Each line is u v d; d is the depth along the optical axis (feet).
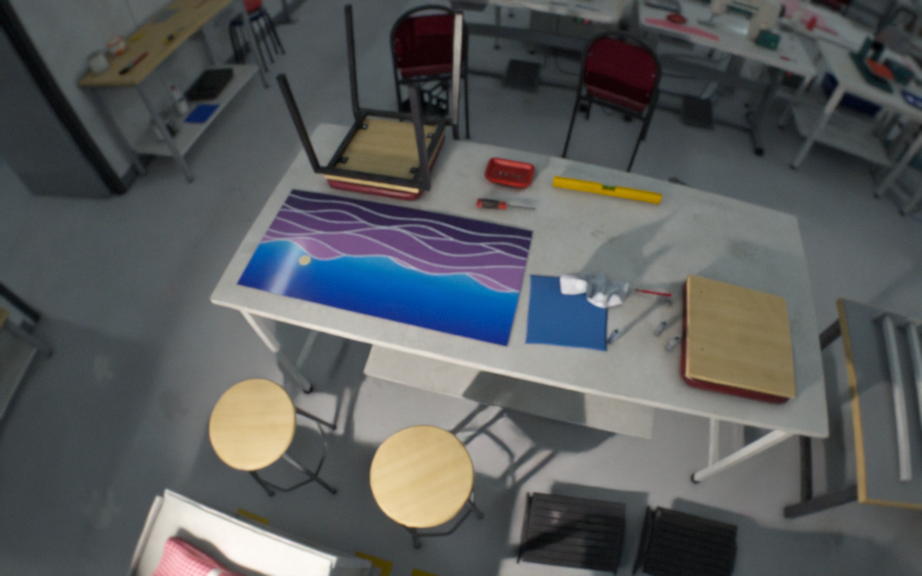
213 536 3.862
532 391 6.139
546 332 4.452
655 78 7.204
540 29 11.045
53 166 8.346
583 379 4.210
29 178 8.851
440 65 8.630
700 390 4.138
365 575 5.076
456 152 5.748
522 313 4.562
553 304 4.612
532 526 5.662
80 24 6.659
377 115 5.843
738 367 4.057
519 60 11.014
